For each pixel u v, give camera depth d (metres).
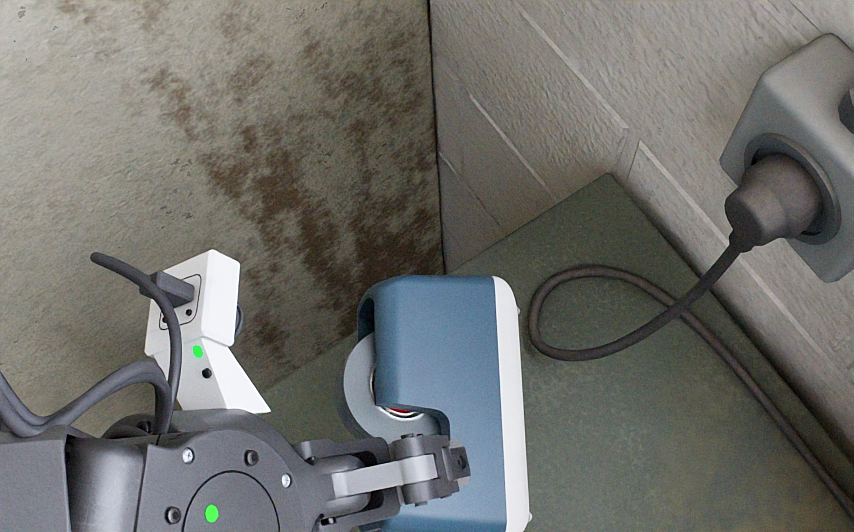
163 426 0.285
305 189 0.979
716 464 0.593
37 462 0.214
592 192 0.669
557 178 0.815
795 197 0.402
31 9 0.581
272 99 0.817
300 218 1.024
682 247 0.675
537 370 0.621
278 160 0.903
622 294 0.639
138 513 0.223
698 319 0.625
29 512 0.212
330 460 0.352
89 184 0.759
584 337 0.628
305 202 1.002
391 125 0.977
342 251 1.156
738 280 0.628
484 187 1.021
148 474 0.228
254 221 0.970
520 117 0.811
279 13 0.730
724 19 0.481
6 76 0.612
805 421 0.602
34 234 0.767
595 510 0.585
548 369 0.621
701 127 0.562
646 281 0.636
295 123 0.869
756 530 0.577
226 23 0.703
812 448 0.595
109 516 0.218
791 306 0.588
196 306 0.354
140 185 0.803
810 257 0.442
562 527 0.582
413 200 1.158
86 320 0.927
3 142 0.660
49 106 0.660
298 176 0.949
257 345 1.235
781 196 0.404
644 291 0.637
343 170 0.994
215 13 0.687
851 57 0.399
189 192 0.856
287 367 1.365
